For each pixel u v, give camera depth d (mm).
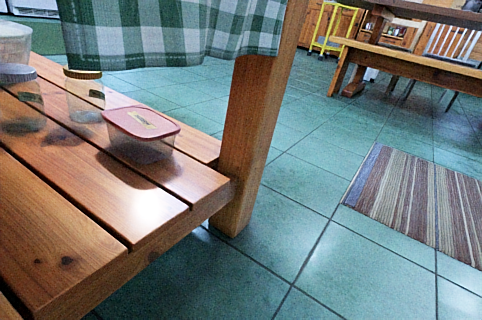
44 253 359
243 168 625
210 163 641
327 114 1881
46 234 384
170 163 597
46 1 2857
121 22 167
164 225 445
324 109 1972
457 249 870
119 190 491
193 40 207
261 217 832
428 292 705
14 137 570
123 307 530
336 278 687
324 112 1908
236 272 647
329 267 714
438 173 1358
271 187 982
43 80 867
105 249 381
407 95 2799
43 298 311
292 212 882
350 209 958
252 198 721
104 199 464
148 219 444
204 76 2131
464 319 654
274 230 794
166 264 630
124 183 510
